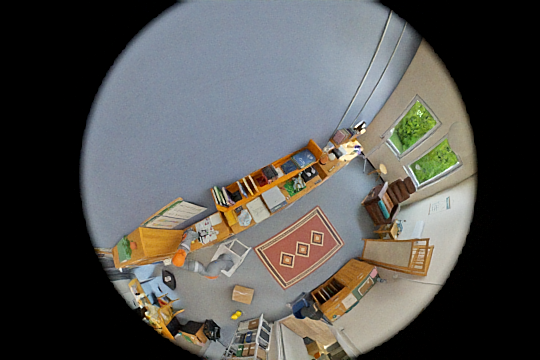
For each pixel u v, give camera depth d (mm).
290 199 1598
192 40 115
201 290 1263
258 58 298
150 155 319
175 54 120
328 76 525
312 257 1831
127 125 145
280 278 1622
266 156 1013
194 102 316
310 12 128
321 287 1449
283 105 607
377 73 611
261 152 916
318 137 1280
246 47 235
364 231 2039
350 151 2013
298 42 275
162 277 1042
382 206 1786
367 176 2698
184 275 1348
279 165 1248
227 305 1188
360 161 2910
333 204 2335
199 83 267
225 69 279
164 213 675
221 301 1219
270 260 1791
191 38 107
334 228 2095
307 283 1570
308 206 2304
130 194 309
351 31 209
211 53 195
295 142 1086
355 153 2003
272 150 984
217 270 808
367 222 2134
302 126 909
